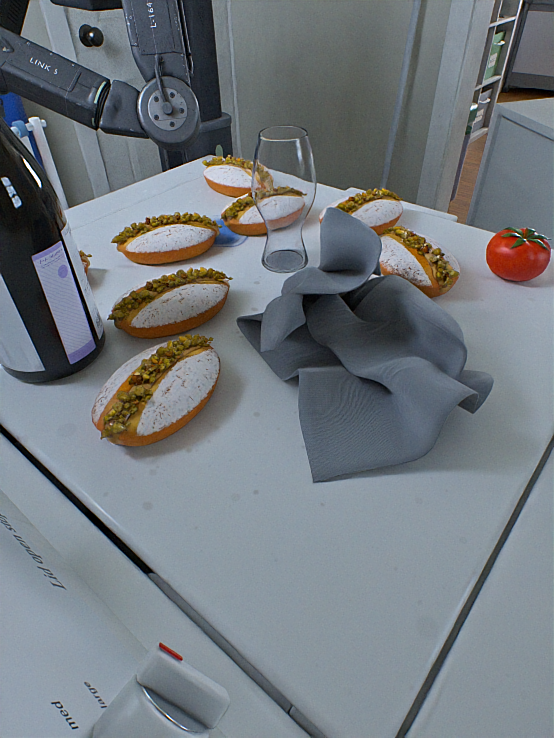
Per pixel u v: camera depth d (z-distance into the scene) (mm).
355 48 1733
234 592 259
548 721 216
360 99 1822
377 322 395
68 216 624
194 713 157
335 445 327
